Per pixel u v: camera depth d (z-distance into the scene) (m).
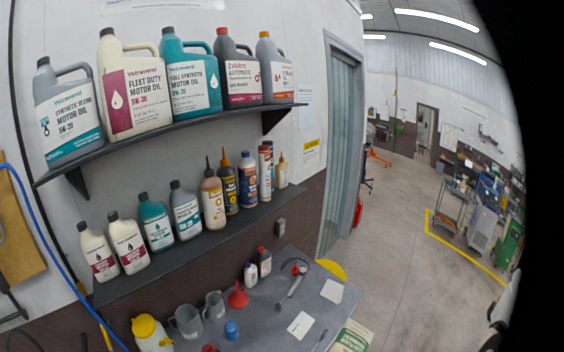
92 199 0.623
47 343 0.588
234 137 0.905
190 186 0.852
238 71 0.631
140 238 0.621
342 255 2.380
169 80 0.541
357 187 2.269
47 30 0.318
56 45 0.367
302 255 1.356
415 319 1.188
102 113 0.558
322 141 1.375
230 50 0.593
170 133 0.729
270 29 0.814
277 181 1.008
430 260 1.662
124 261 0.597
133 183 0.704
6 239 0.399
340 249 2.483
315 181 1.466
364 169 3.633
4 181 0.363
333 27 1.104
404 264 1.854
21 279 0.461
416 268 1.701
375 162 5.020
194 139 0.795
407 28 2.878
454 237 1.627
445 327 0.829
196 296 1.080
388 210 2.931
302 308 1.001
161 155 0.737
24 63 0.309
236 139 0.914
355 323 1.499
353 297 0.951
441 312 1.003
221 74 0.640
